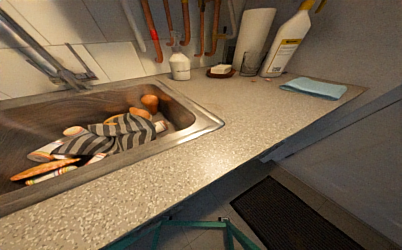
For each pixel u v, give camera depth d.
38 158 0.317
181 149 0.186
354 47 0.339
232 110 0.272
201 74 0.508
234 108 0.279
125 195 0.136
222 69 0.428
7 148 0.291
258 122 0.234
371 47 0.318
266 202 0.785
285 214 0.732
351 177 0.616
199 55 0.509
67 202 0.132
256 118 0.245
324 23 0.358
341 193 0.706
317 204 0.772
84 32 0.336
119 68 0.442
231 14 0.336
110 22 0.345
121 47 0.399
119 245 0.295
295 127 0.219
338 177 0.670
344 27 0.334
